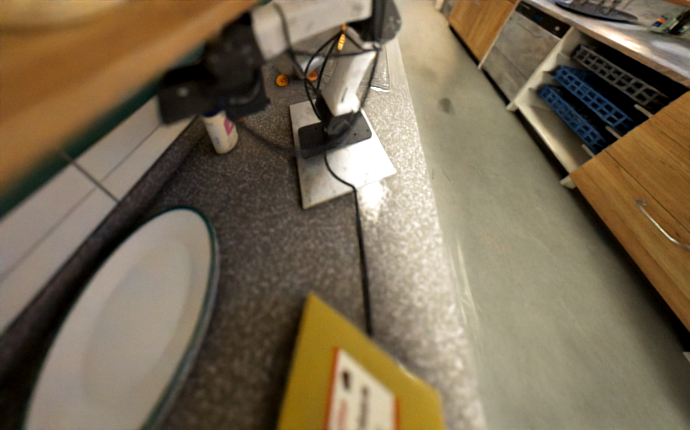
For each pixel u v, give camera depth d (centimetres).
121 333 23.3
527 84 138.6
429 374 23.4
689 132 70.8
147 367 21.6
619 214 84.5
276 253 31.5
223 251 31.5
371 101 58.5
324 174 40.5
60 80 8.6
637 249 78.3
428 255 31.8
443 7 307.1
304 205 36.0
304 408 18.8
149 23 13.2
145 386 20.6
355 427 18.1
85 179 27.0
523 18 150.8
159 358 22.1
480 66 191.9
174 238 30.3
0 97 7.7
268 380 22.8
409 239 33.3
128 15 14.2
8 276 21.5
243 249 31.7
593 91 103.8
